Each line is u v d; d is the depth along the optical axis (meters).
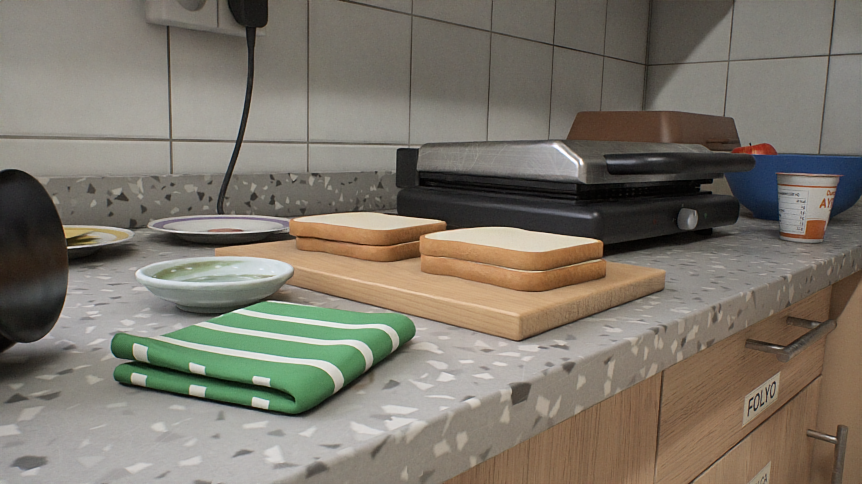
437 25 1.128
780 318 0.743
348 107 1.012
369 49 1.029
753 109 1.520
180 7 0.767
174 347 0.304
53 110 0.724
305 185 0.958
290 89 0.935
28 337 0.300
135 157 0.792
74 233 0.606
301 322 0.360
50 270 0.325
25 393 0.289
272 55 0.909
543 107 1.375
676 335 0.441
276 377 0.274
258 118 0.904
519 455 0.397
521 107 1.321
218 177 0.860
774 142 1.497
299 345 0.320
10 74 0.691
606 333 0.405
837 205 1.025
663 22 1.639
